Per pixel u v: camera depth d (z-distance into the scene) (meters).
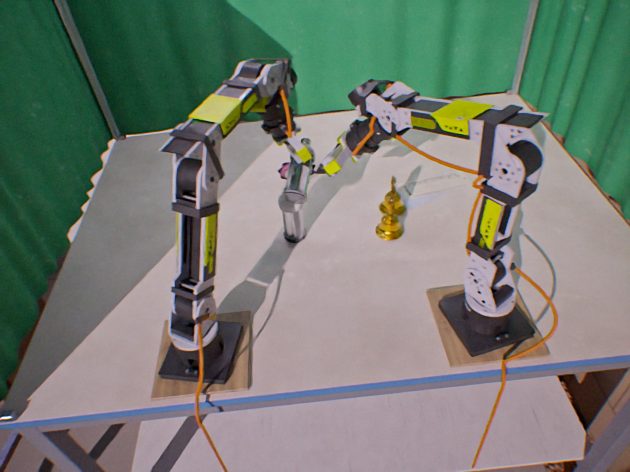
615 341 0.960
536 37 1.536
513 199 0.754
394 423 1.558
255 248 1.249
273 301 1.114
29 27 1.260
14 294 1.065
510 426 1.518
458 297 1.044
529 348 0.901
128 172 1.563
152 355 1.034
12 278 1.069
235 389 0.947
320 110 1.735
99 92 1.592
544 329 0.994
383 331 1.026
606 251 1.134
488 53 1.631
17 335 1.083
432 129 0.815
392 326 1.033
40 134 1.241
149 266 1.235
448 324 1.014
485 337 0.965
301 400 0.989
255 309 1.101
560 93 1.459
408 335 1.013
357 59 1.609
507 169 0.731
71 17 1.441
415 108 0.849
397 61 1.621
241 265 1.208
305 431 1.565
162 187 1.485
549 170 1.376
